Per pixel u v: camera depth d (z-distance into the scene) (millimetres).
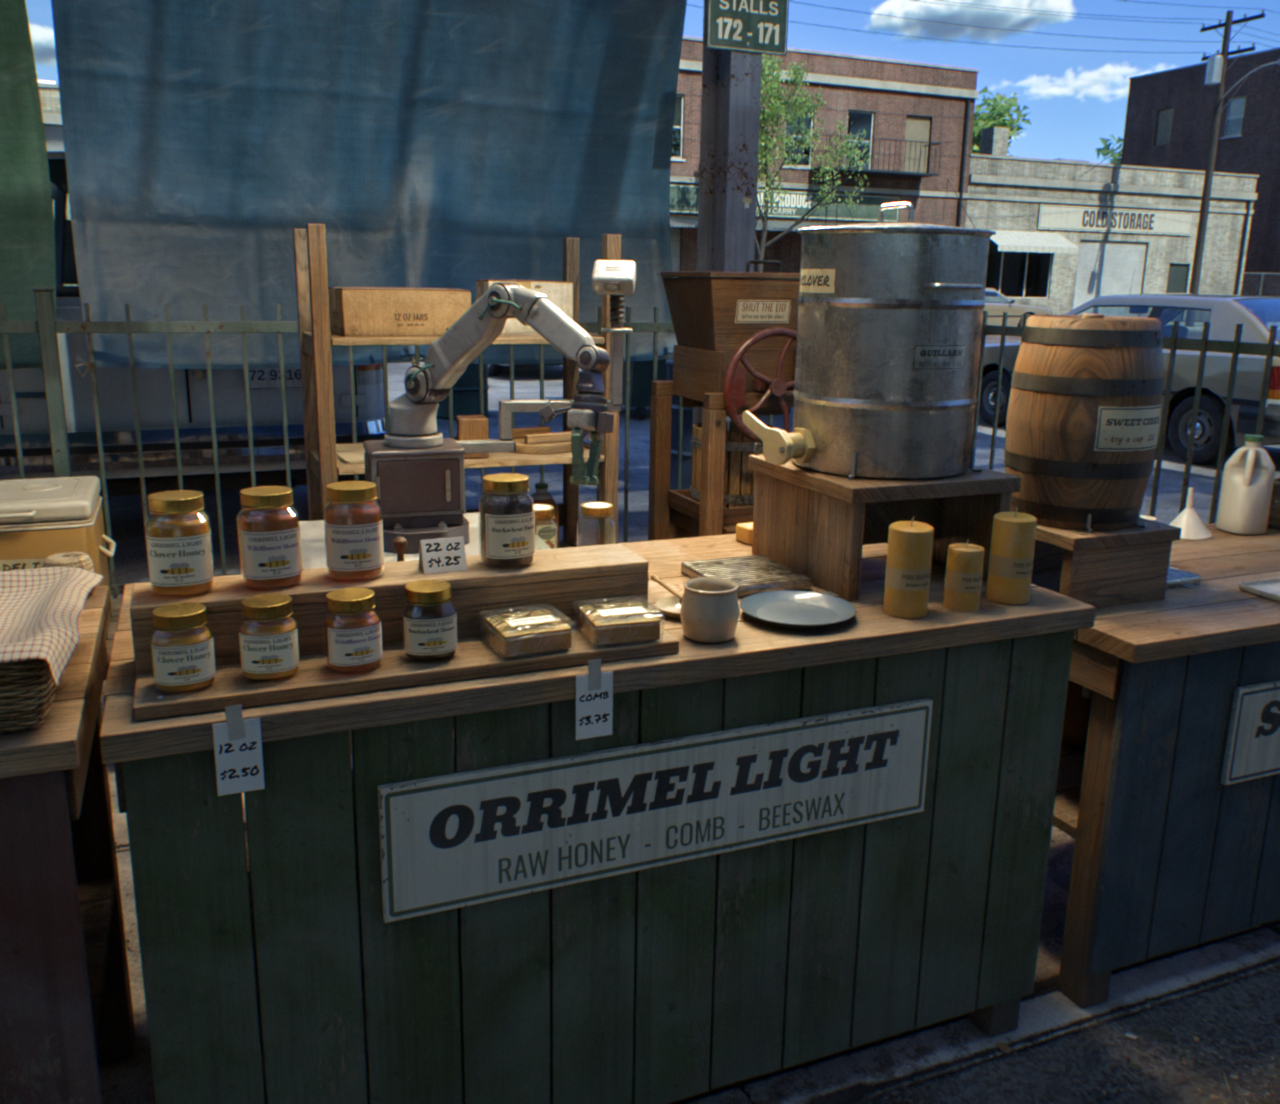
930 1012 1963
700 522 3602
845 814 1767
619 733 1583
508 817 1528
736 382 3445
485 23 4238
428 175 4347
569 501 3762
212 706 1352
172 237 4066
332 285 4280
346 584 1524
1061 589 2118
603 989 1671
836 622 1699
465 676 1475
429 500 2327
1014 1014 2083
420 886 1498
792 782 1710
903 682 1770
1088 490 2099
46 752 1261
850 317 1856
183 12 3831
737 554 2182
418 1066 1573
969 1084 1952
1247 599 2228
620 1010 1692
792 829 1731
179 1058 1430
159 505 1422
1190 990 2226
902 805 1811
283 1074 1493
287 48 4011
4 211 3826
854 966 1866
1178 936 2195
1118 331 2036
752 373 3463
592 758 1560
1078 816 2128
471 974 1574
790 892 1782
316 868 1446
